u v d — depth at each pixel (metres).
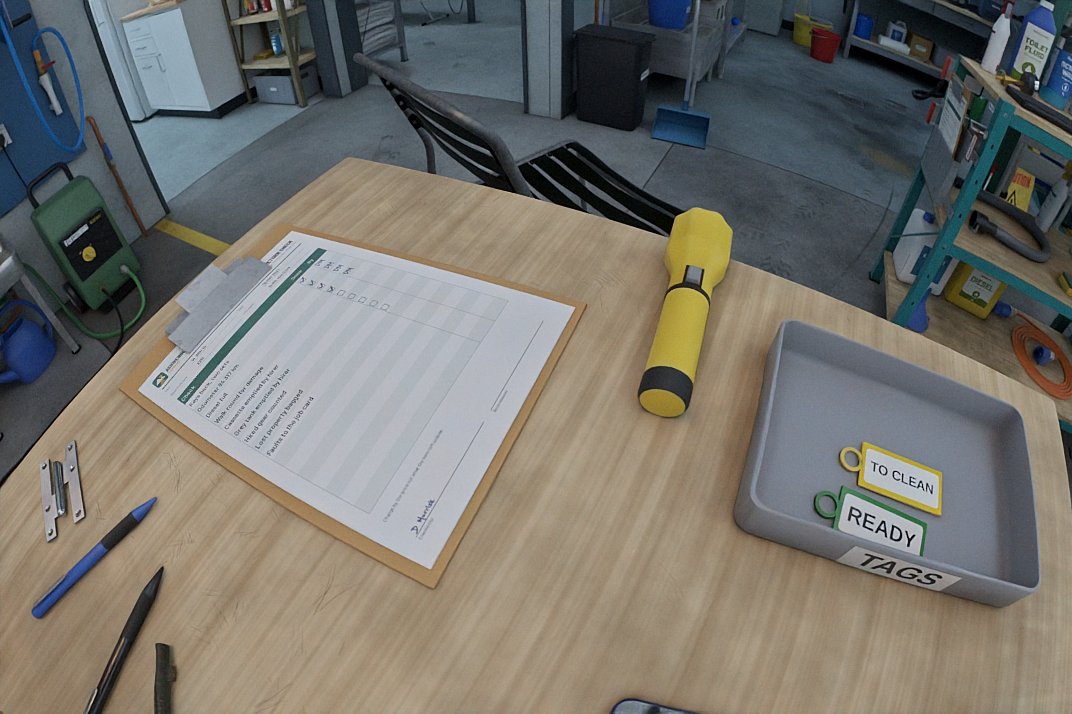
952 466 0.276
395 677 0.223
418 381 0.340
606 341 0.363
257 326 0.379
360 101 2.690
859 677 0.203
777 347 0.310
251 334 0.374
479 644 0.236
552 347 0.356
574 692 0.218
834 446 0.296
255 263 0.424
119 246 1.551
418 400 0.330
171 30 2.308
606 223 0.454
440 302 0.388
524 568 0.262
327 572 0.260
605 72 2.099
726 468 0.295
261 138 2.484
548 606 0.248
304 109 2.703
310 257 0.432
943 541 0.243
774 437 0.303
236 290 0.404
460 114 0.583
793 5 3.929
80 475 0.293
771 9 3.656
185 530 0.272
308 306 0.391
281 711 0.207
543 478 0.297
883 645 0.212
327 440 0.312
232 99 2.836
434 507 0.282
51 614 0.221
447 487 0.290
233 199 2.059
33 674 0.191
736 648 0.225
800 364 0.340
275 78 2.671
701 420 0.318
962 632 0.205
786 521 0.238
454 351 0.356
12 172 1.242
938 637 0.207
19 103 1.153
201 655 0.222
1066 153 0.639
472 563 0.265
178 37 2.330
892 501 0.266
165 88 2.767
